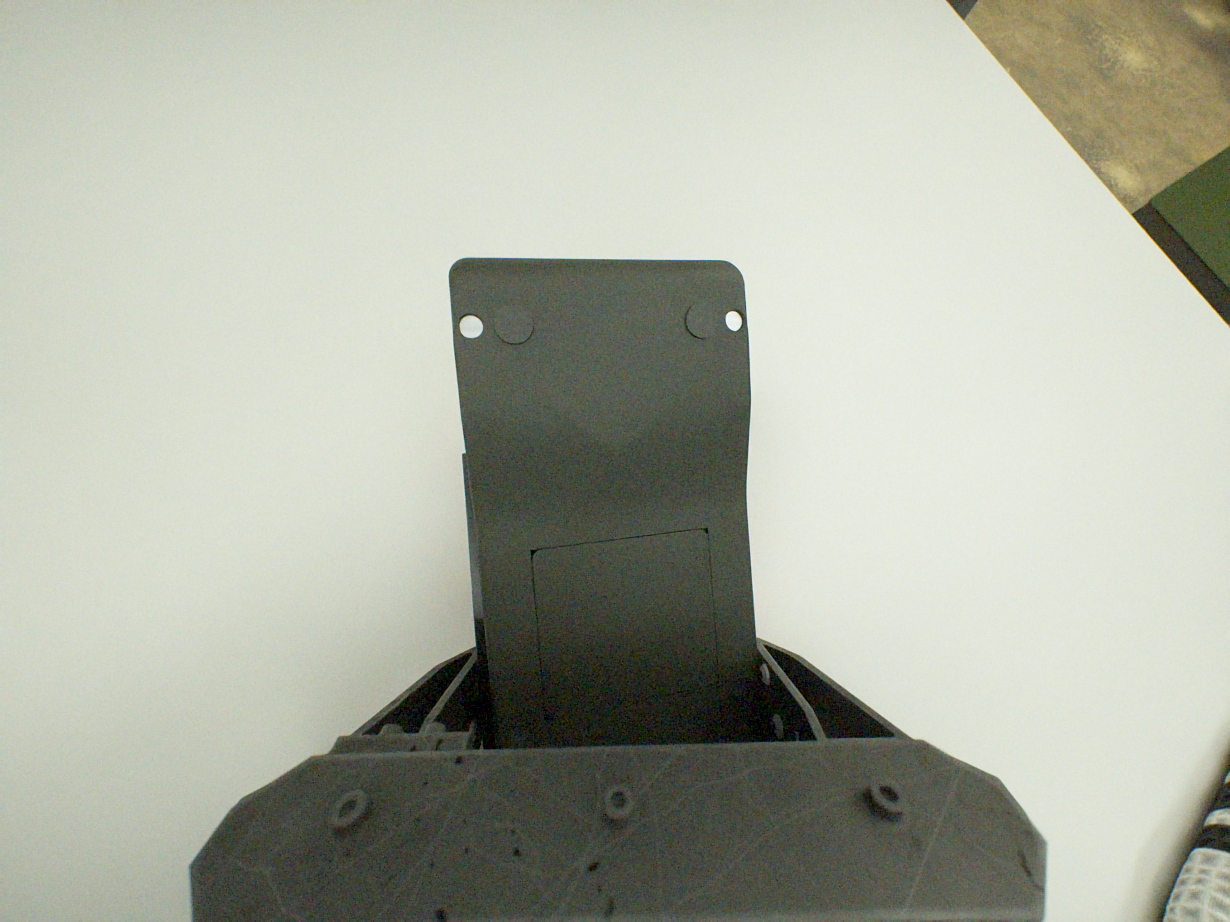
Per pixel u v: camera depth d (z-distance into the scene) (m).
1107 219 0.289
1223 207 1.510
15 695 0.122
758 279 0.219
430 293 0.184
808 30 0.299
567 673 0.113
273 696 0.131
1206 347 0.263
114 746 0.122
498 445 0.103
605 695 0.115
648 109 0.246
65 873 0.113
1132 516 0.212
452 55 0.232
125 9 0.204
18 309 0.154
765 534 0.176
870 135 0.274
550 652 0.112
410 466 0.160
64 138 0.178
